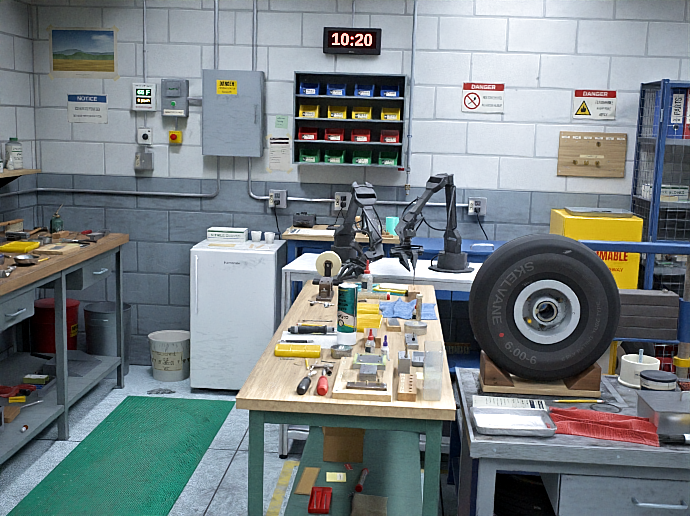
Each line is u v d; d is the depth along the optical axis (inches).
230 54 199.31
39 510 133.14
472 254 182.41
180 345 199.00
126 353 203.18
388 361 95.61
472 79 196.68
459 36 195.33
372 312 121.03
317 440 143.42
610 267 183.68
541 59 195.01
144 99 200.57
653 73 193.94
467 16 194.58
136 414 177.37
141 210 206.66
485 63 195.93
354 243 140.96
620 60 193.95
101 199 206.82
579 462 82.41
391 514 117.11
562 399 96.50
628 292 111.87
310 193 203.34
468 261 182.71
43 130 204.99
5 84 188.94
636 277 183.67
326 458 134.65
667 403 87.89
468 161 199.77
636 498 84.30
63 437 162.41
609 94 195.15
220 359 190.20
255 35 197.34
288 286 151.68
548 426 86.40
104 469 149.34
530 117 197.26
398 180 201.54
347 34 195.01
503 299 96.00
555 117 196.90
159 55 200.41
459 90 197.29
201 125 202.46
